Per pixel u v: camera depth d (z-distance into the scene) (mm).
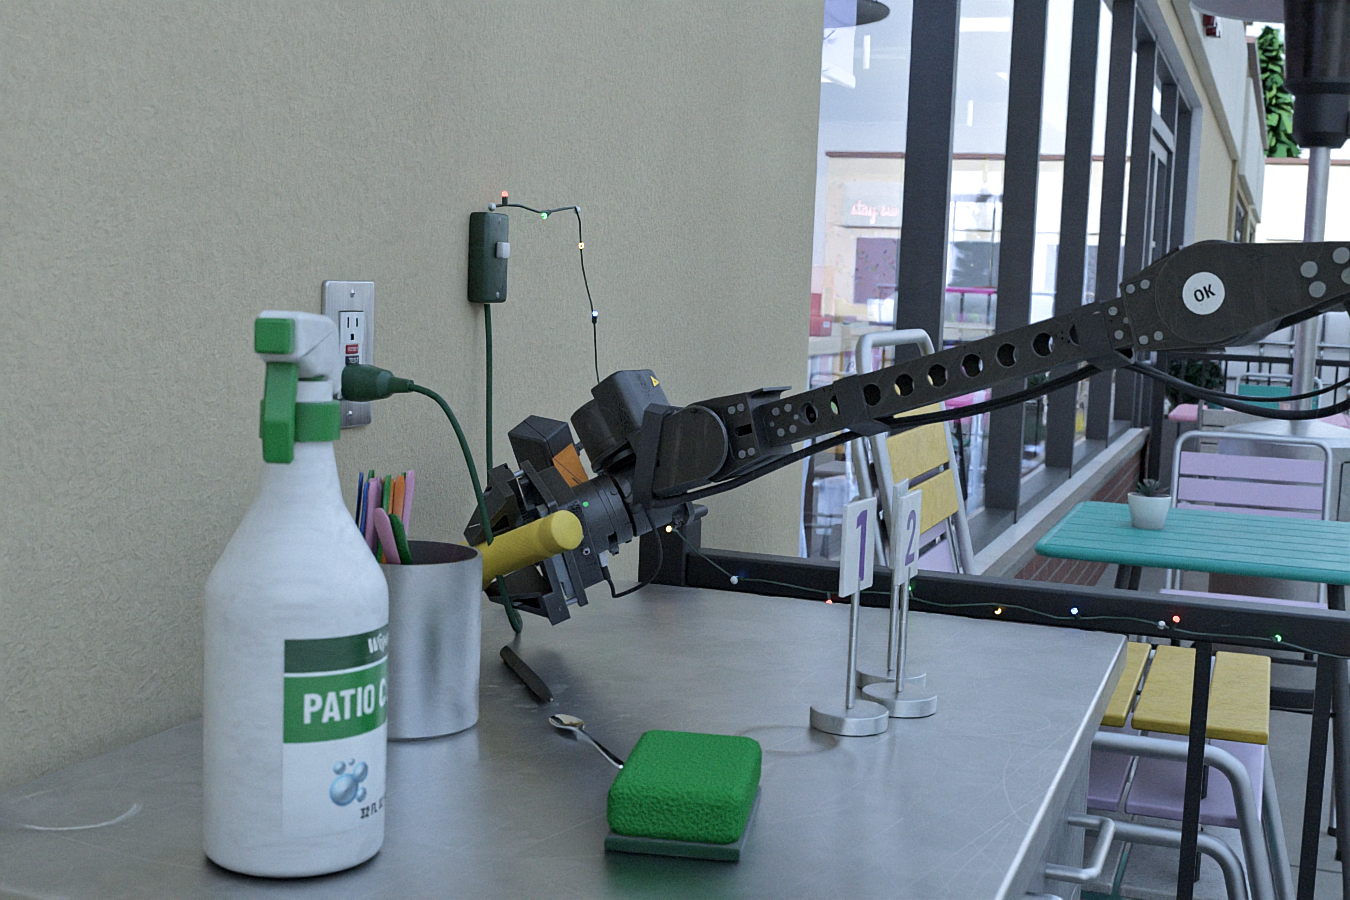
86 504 1006
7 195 924
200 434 1108
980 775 982
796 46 2337
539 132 1569
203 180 1091
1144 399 10448
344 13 1236
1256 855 1708
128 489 1042
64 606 994
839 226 16042
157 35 1036
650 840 826
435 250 1395
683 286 1972
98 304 1003
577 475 1344
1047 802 939
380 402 1328
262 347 727
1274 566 2913
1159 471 8194
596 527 1278
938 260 3807
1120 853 1899
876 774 976
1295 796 3941
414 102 1344
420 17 1342
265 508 774
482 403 1498
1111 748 1751
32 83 936
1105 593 1484
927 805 921
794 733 1058
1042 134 5481
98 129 991
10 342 935
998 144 4691
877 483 1906
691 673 1207
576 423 1319
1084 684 1220
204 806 788
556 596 1284
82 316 990
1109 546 3048
